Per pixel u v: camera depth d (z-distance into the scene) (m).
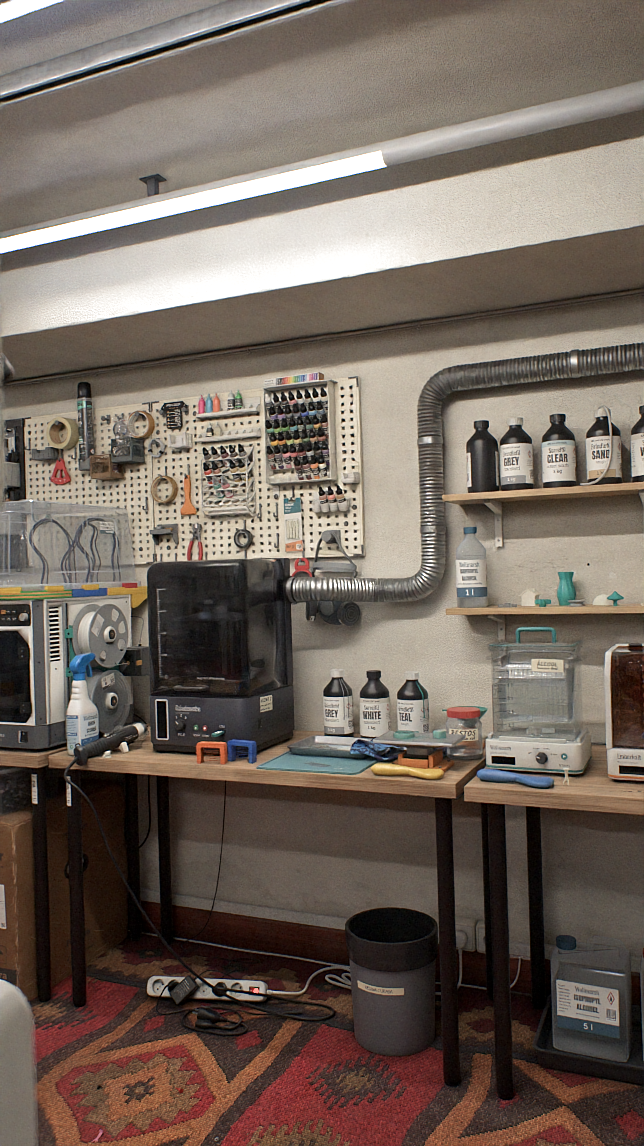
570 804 1.952
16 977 2.578
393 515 2.749
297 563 2.838
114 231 2.575
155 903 3.100
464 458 2.657
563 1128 1.947
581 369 2.433
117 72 1.859
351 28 1.732
